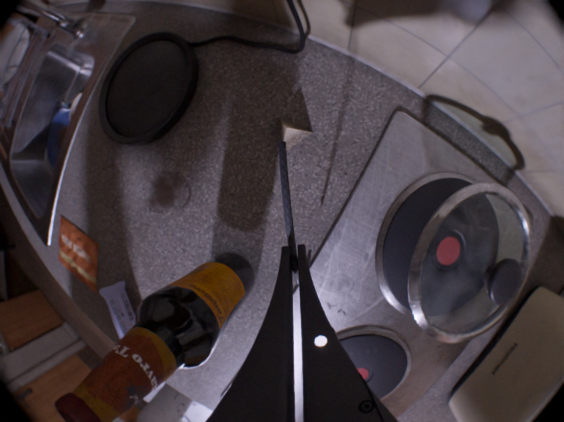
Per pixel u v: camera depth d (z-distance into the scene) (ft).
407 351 0.949
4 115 1.286
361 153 0.968
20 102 1.304
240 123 1.023
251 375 0.239
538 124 0.497
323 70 0.966
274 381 0.230
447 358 0.937
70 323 5.062
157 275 1.117
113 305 0.989
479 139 0.887
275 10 0.854
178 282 0.645
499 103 0.596
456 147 0.910
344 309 0.991
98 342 4.901
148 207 1.101
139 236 1.118
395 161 0.933
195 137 1.051
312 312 0.307
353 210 0.966
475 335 0.633
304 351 0.260
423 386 0.959
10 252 5.581
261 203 1.030
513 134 0.668
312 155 0.993
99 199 1.146
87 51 1.123
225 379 1.111
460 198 0.626
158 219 1.097
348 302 0.988
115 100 1.047
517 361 0.638
